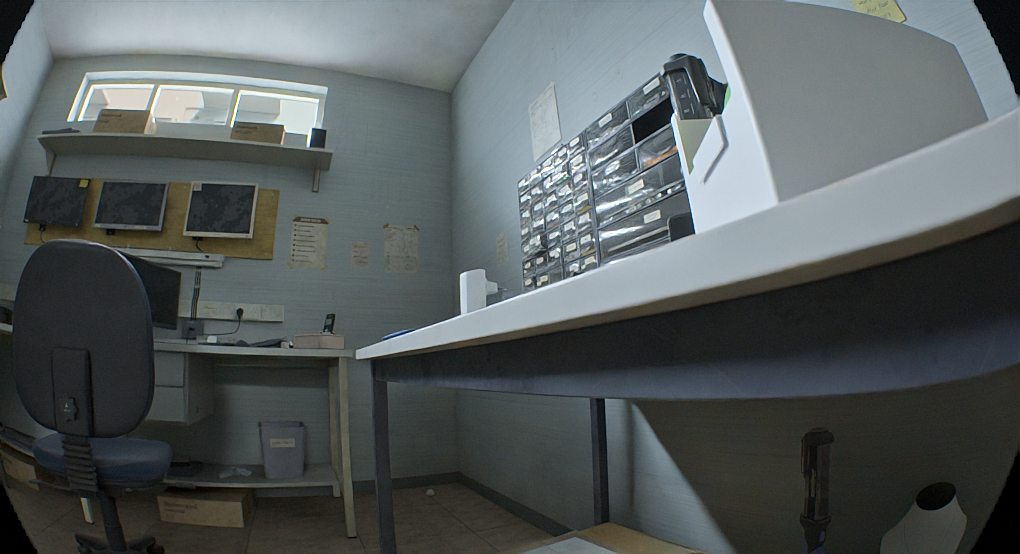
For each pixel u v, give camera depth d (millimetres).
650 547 943
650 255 192
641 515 1128
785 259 131
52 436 685
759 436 836
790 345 159
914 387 107
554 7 1733
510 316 312
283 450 1659
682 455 1030
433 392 2452
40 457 525
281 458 1648
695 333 208
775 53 204
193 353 1442
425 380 615
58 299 610
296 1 1926
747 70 205
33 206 1363
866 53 193
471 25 2294
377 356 777
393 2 2056
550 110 1728
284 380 2086
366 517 1728
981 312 83
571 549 943
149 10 1629
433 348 511
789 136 194
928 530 318
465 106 2668
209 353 1411
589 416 1397
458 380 497
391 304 2452
